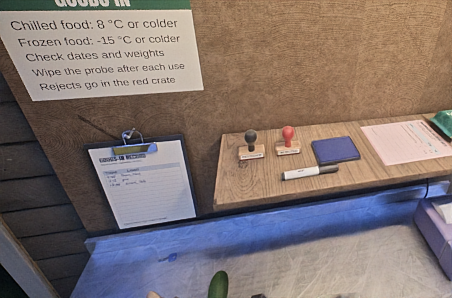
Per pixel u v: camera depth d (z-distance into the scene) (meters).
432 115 0.798
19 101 0.545
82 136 0.608
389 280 0.715
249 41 0.589
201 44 0.570
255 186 0.537
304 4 0.578
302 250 0.780
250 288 0.688
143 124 0.626
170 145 0.649
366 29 0.637
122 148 0.617
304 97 0.688
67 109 0.573
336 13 0.603
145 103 0.604
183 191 0.717
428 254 0.781
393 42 0.669
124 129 0.622
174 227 0.772
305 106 0.701
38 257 0.789
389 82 0.724
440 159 0.626
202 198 0.773
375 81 0.713
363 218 0.881
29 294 0.837
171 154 0.660
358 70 0.685
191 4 0.530
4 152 0.624
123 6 0.506
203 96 0.626
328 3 0.588
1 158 0.629
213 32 0.564
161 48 0.556
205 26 0.555
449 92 0.788
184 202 0.734
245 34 0.580
